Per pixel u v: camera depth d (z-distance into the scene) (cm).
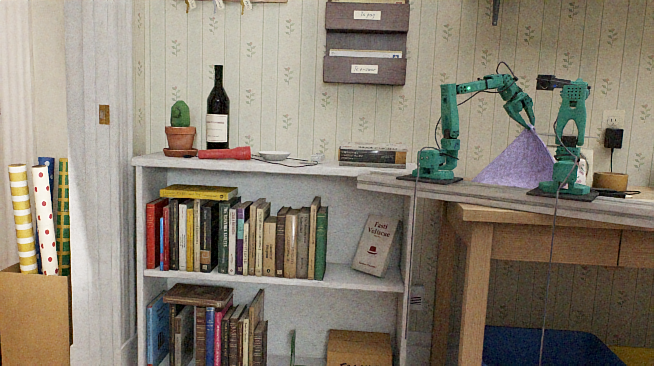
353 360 176.2
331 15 176.0
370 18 175.1
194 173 192.2
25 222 174.5
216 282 197.2
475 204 133.5
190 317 188.7
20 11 190.7
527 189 134.1
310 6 183.9
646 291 188.2
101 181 169.4
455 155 146.0
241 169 166.8
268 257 173.4
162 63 190.7
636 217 115.2
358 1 180.5
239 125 191.6
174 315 179.0
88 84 164.3
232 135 192.3
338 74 178.5
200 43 188.7
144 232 175.2
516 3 178.5
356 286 170.7
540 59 180.3
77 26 163.2
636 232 128.7
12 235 202.7
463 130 185.6
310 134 190.0
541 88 152.0
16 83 194.4
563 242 130.6
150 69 191.4
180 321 178.4
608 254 130.1
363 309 194.1
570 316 191.6
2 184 211.0
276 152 183.1
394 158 167.7
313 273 171.9
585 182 152.3
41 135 198.1
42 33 192.7
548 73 180.8
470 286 132.5
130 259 183.2
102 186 169.6
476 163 186.8
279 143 191.3
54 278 177.9
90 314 174.8
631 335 190.8
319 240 170.3
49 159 193.4
